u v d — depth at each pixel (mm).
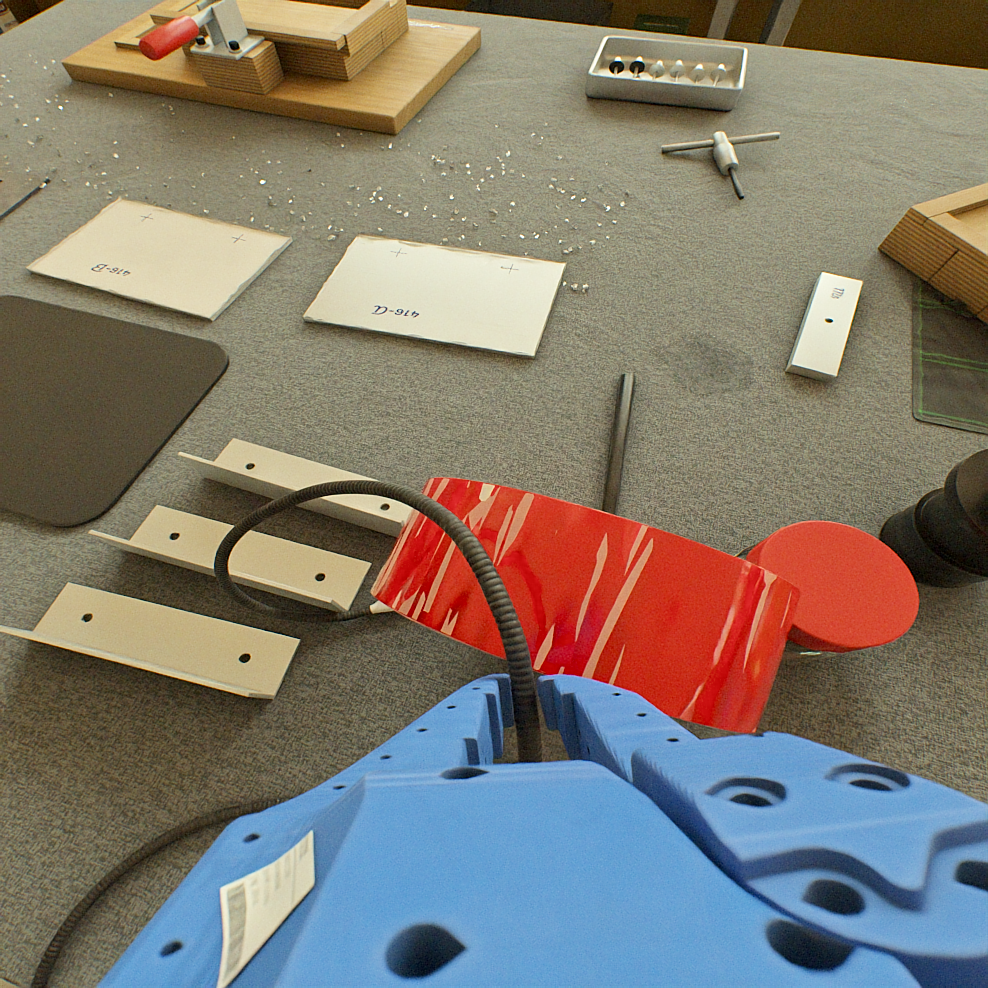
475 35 551
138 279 390
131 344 358
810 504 294
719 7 1352
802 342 344
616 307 373
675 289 381
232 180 456
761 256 397
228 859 52
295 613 251
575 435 319
